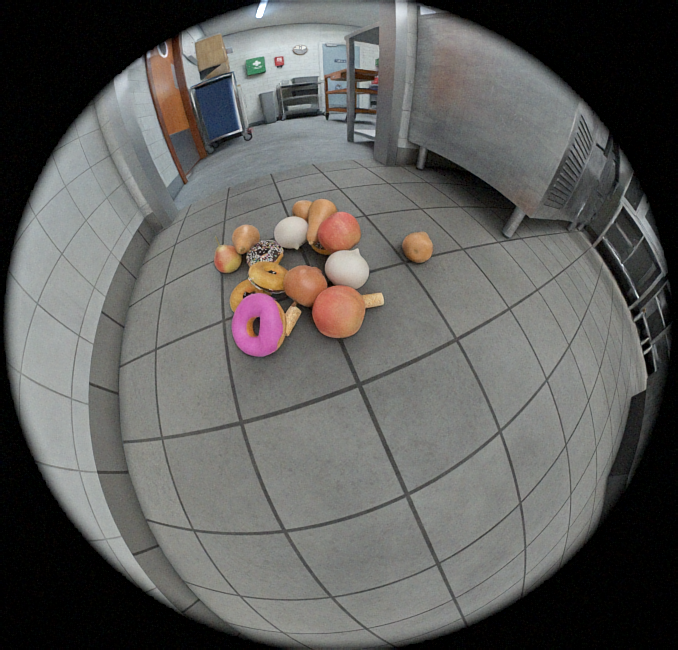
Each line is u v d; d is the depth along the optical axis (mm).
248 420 271
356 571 138
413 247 371
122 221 344
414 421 268
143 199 418
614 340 276
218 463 233
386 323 346
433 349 321
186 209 624
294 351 325
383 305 363
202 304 375
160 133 433
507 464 208
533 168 235
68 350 135
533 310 355
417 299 368
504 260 433
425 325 342
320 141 1017
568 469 148
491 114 224
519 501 159
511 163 292
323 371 309
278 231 377
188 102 617
